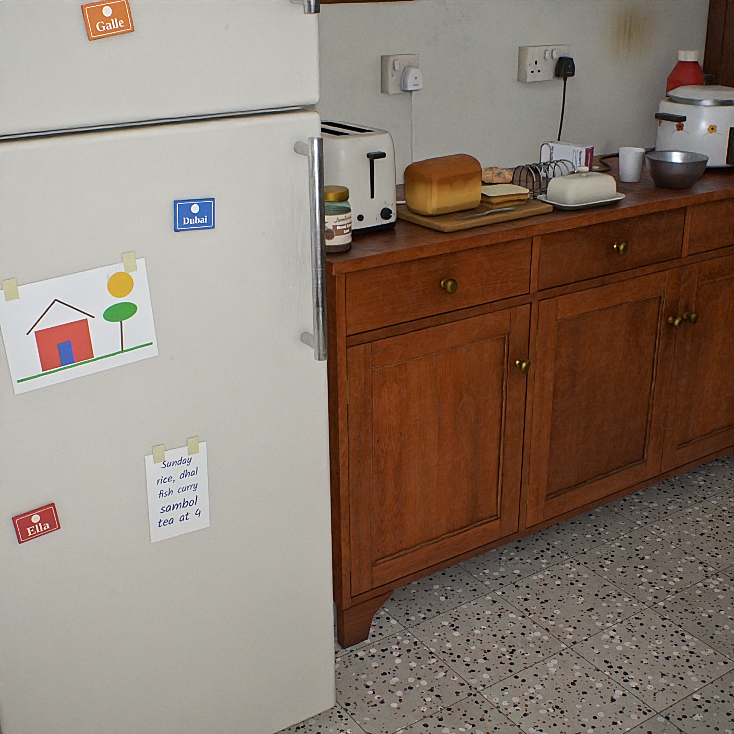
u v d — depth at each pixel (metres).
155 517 1.533
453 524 2.208
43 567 1.453
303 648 1.796
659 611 2.233
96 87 1.281
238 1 1.351
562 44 2.561
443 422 2.093
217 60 1.361
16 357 1.331
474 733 1.884
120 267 1.375
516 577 2.365
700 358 2.532
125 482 1.486
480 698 1.975
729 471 2.842
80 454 1.430
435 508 2.160
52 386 1.375
